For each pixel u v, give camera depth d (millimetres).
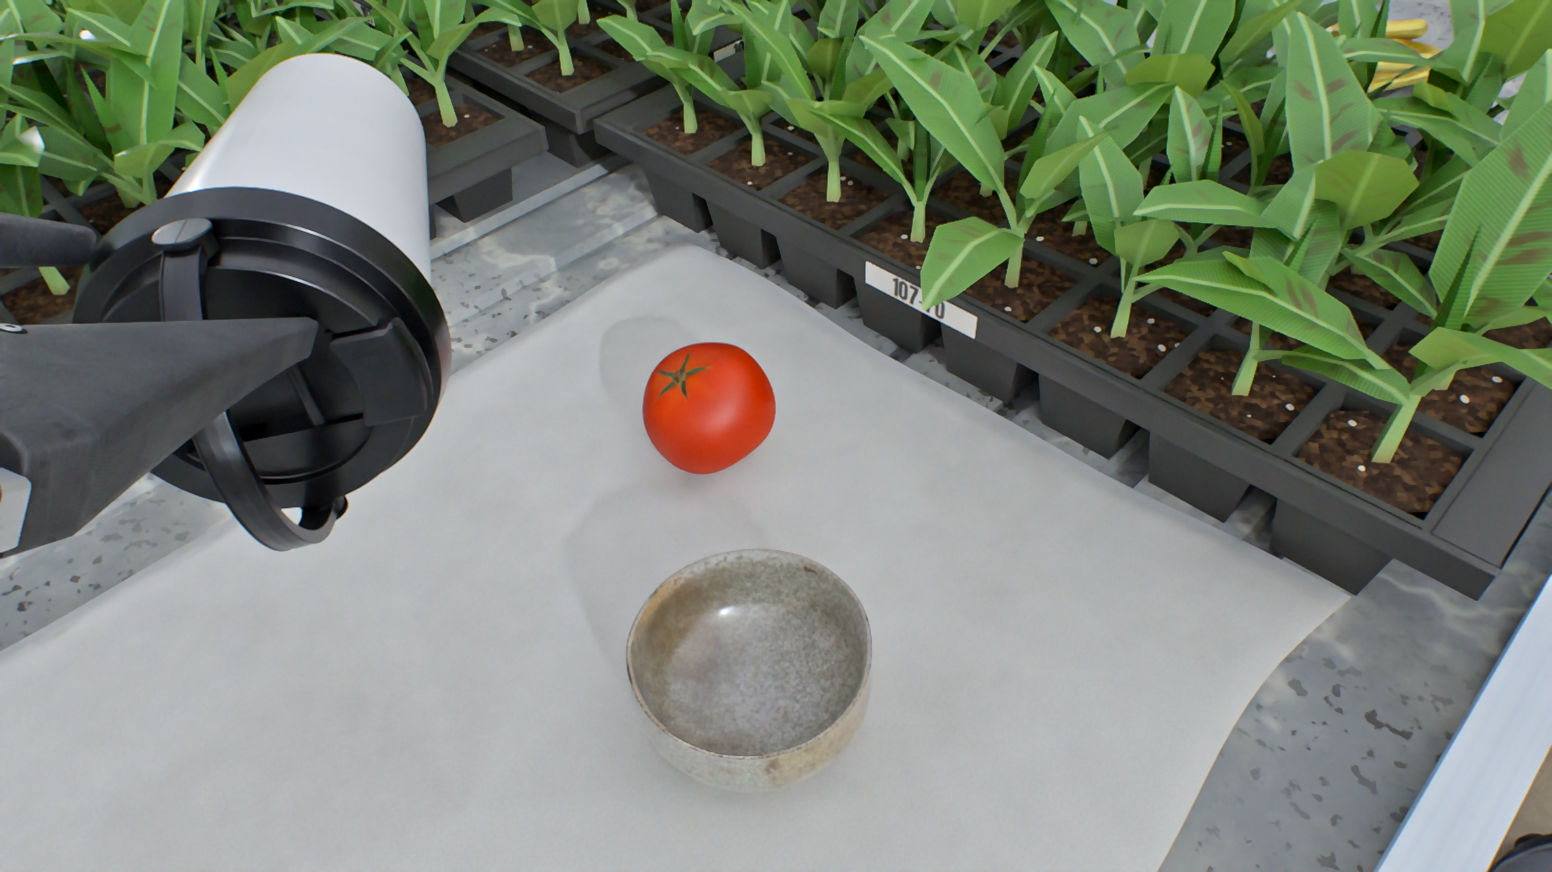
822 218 556
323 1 589
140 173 525
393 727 409
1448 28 831
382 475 511
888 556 460
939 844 366
